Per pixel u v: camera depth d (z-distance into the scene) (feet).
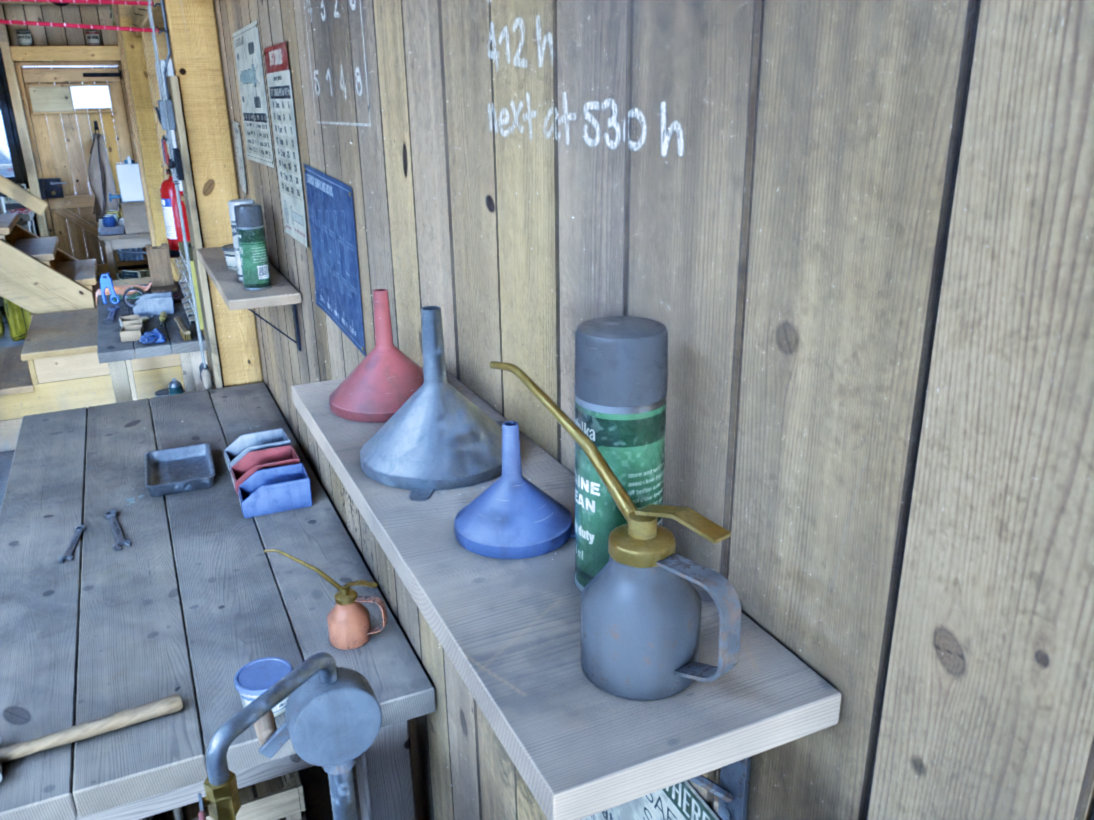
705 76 1.939
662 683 1.810
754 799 2.230
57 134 26.437
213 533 6.843
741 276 1.945
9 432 15.892
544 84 2.643
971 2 1.336
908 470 1.598
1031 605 1.397
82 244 27.595
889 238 1.548
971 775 1.564
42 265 18.073
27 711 4.924
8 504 7.382
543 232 2.814
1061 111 1.226
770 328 1.880
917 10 1.421
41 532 6.906
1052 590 1.359
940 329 1.471
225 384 10.315
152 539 6.769
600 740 1.719
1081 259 1.234
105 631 5.635
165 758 4.561
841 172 1.625
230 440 8.629
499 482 2.458
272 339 9.218
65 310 18.502
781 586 1.988
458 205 3.494
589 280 2.582
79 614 5.876
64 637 5.581
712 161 1.964
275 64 6.508
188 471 7.919
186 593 6.041
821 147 1.661
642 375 1.977
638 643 1.774
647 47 2.124
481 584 2.258
